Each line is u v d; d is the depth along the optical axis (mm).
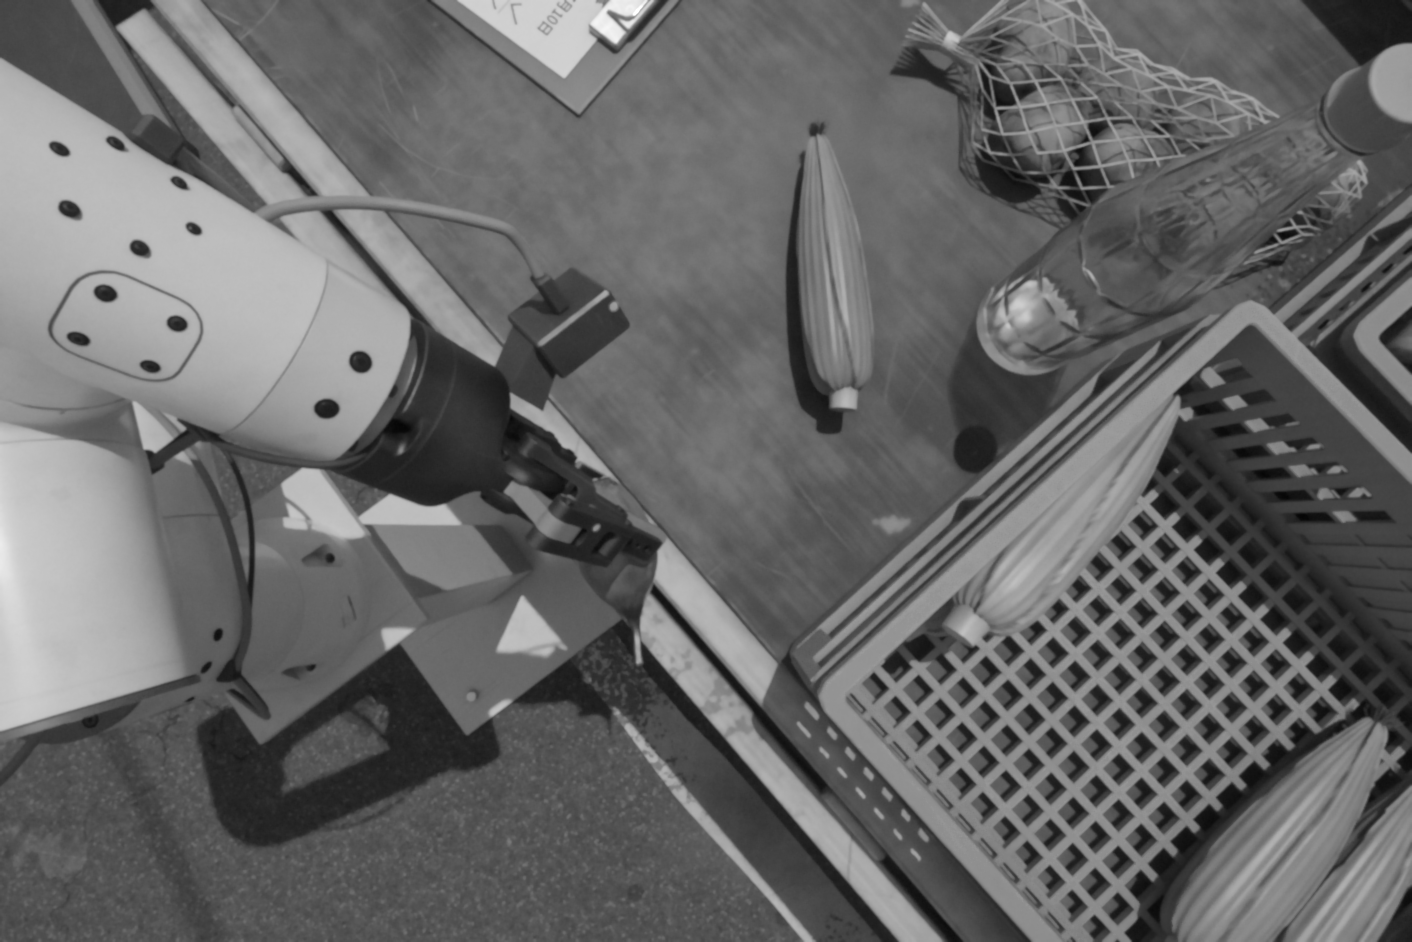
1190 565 552
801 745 550
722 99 582
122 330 206
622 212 575
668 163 578
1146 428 460
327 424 252
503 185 577
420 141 580
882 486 557
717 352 566
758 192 576
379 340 258
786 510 556
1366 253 538
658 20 583
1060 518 426
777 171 577
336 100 583
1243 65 584
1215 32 586
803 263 527
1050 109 528
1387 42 586
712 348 566
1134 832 537
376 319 259
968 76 584
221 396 231
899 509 556
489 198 576
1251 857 480
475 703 1178
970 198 576
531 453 330
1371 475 426
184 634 279
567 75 579
